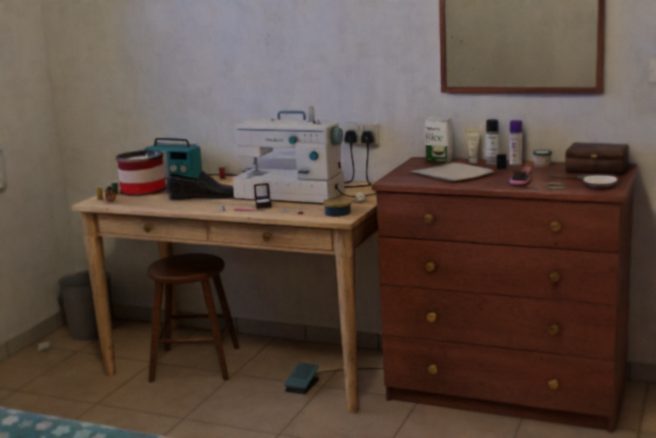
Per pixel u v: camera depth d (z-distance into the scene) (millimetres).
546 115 3427
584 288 3073
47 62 4249
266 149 3585
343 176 3578
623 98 3304
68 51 4195
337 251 3267
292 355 3968
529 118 3455
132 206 3589
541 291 3135
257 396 3612
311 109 3488
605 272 3031
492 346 3269
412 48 3559
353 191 3629
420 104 3608
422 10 3503
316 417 3420
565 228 3043
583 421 3238
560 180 3172
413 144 3664
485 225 3149
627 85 3286
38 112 4213
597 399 3161
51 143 4307
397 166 3716
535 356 3208
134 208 3557
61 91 4271
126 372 3893
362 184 3732
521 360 3232
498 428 3269
